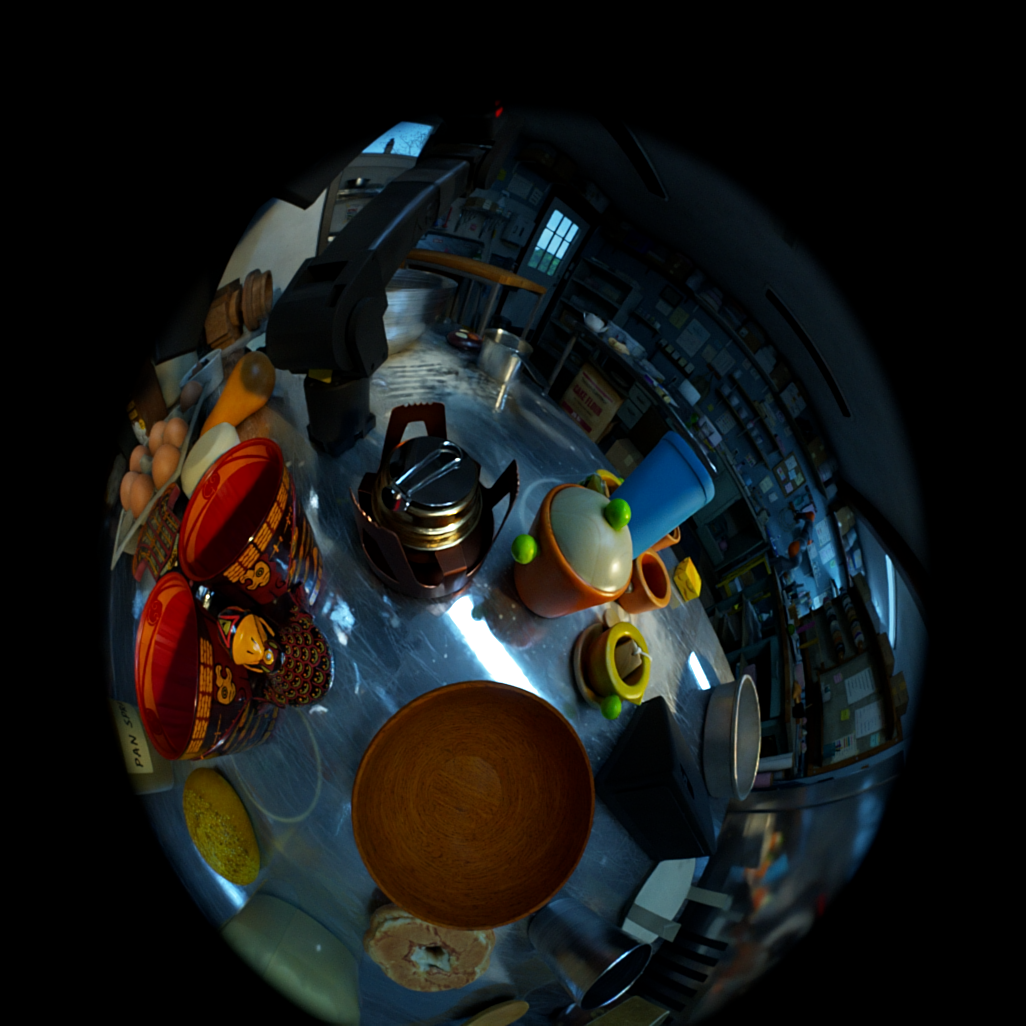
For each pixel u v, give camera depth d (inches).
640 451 62.24
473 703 4.65
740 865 5.27
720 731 7.97
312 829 2.97
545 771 4.92
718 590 96.36
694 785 4.97
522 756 5.14
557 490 5.72
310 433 5.92
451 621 6.36
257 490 3.26
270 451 2.72
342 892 2.49
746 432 71.70
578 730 6.68
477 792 4.79
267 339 1.98
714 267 26.28
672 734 5.51
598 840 5.53
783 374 36.01
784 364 32.77
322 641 3.65
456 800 4.54
